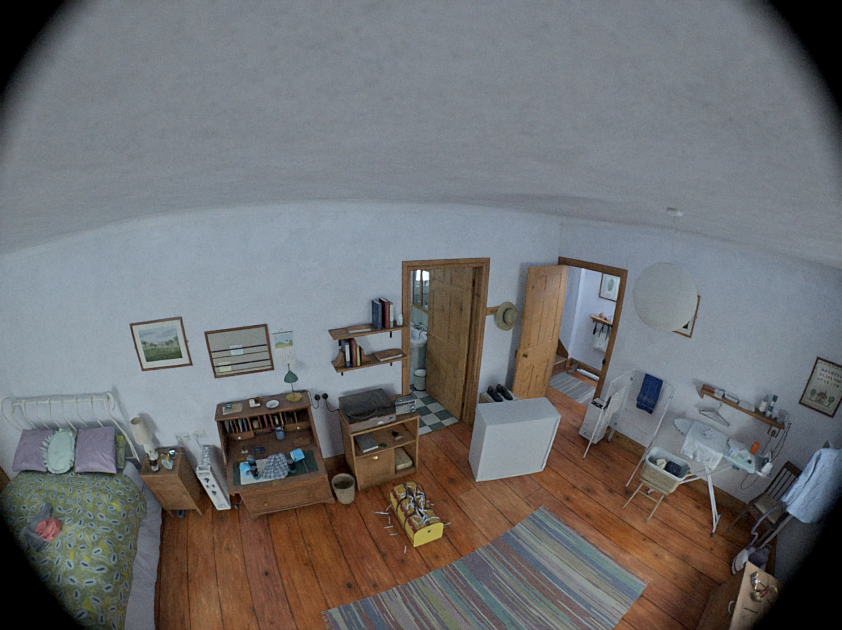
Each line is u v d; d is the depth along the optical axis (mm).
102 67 91
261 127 397
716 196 503
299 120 394
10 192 164
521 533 1970
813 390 800
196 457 2039
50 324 1102
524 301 3231
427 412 3829
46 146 135
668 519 1634
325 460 2693
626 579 1221
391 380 2843
